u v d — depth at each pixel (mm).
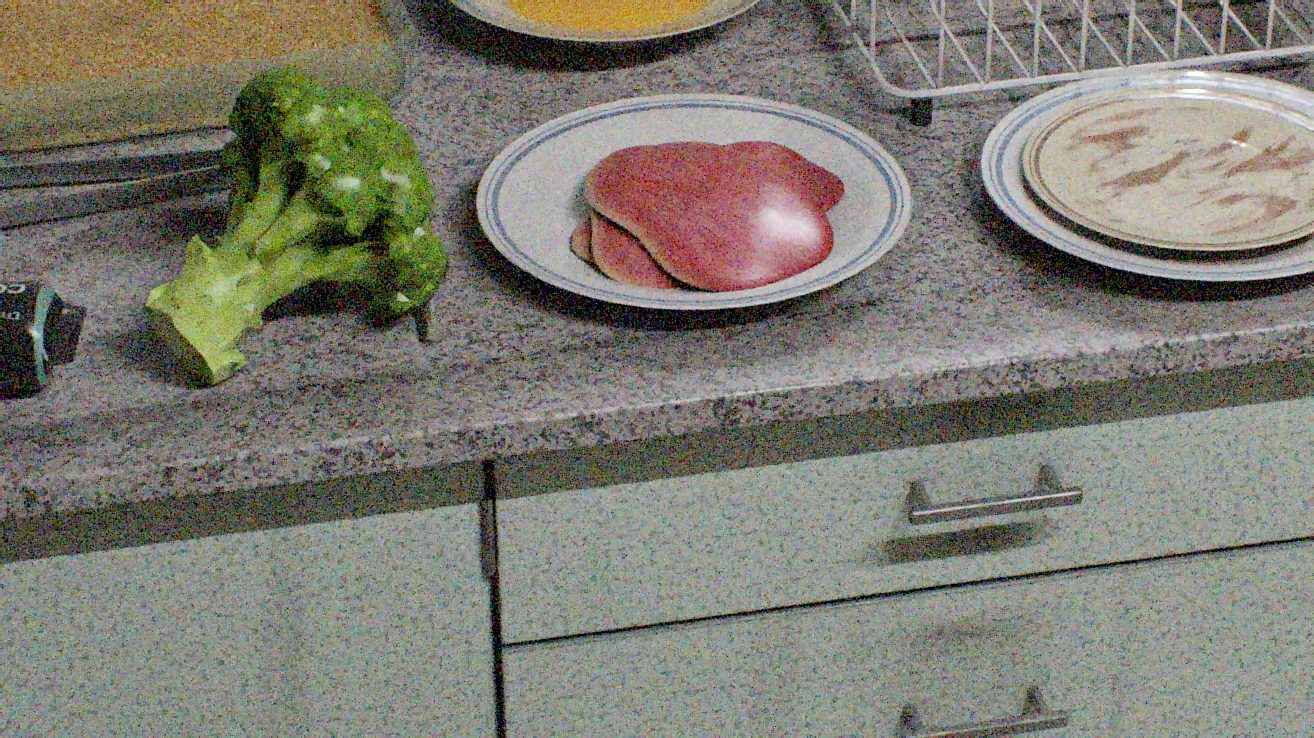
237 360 1807
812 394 1820
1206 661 2028
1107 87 2059
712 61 2137
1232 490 1963
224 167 1863
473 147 2043
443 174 2014
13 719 1862
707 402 1808
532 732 1946
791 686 1969
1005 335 1858
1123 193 1961
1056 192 1944
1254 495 1969
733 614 1939
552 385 1817
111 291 1901
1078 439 1920
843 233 1927
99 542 1813
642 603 1914
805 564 1925
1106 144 2008
